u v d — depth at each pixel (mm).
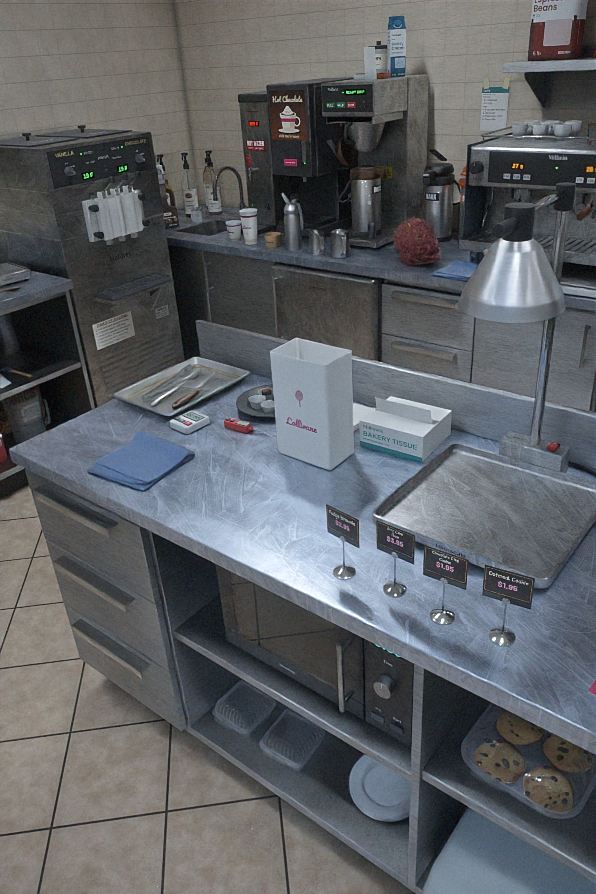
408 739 1396
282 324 3469
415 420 1650
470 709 1456
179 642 1782
